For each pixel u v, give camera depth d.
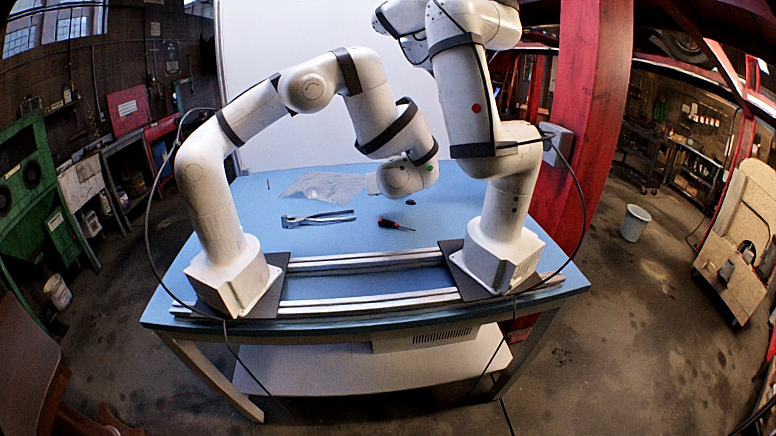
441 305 0.462
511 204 0.401
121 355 0.859
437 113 1.002
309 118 0.946
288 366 0.806
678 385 0.671
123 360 0.839
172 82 2.776
